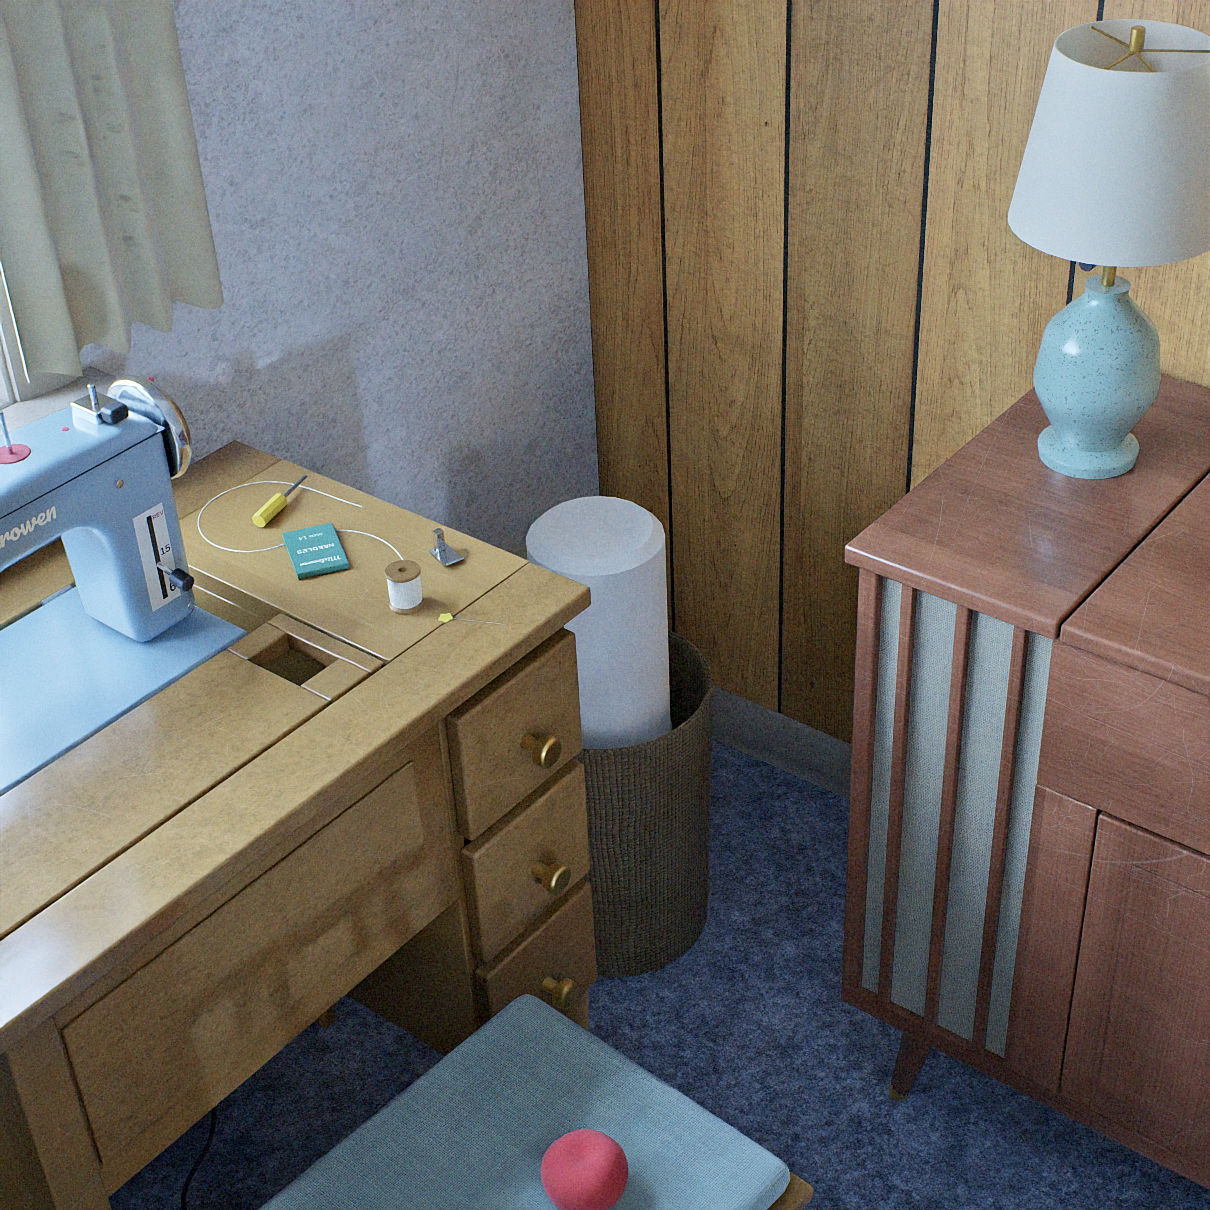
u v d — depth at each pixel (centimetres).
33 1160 131.4
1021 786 171.1
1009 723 167.0
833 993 223.5
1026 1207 198.0
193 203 174.9
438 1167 145.7
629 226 228.1
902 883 187.6
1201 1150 177.5
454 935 166.9
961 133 193.3
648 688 209.0
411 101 201.1
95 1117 134.2
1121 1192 199.0
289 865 142.3
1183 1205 197.4
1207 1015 168.3
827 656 242.4
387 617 157.2
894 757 178.2
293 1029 150.3
